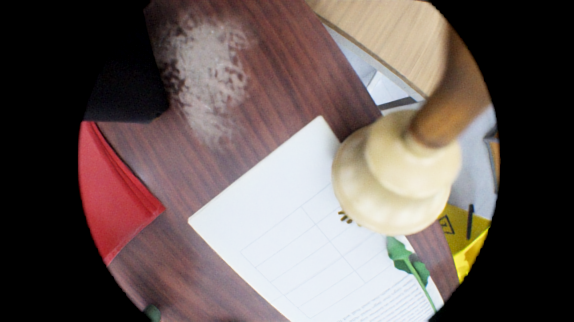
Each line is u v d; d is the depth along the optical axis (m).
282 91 0.169
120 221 0.175
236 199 0.181
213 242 0.186
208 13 0.157
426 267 0.202
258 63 0.165
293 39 0.163
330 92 0.171
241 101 0.169
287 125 0.174
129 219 0.175
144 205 0.175
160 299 0.198
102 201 0.172
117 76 0.105
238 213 0.183
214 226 0.184
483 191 1.058
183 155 0.175
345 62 0.167
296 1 0.158
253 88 0.168
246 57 0.164
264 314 0.203
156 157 0.174
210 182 0.179
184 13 0.156
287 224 0.186
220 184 0.180
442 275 0.206
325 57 0.166
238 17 0.158
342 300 0.202
